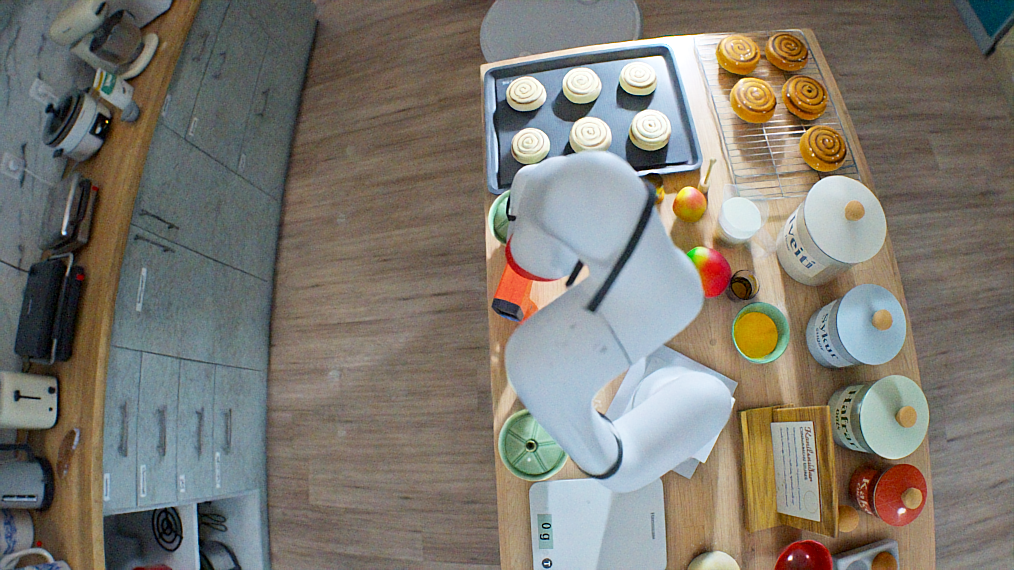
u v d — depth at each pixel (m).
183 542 1.298
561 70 0.939
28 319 1.003
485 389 1.700
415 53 2.239
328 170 2.143
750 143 0.815
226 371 1.595
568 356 0.330
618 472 0.425
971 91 1.564
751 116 0.783
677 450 0.446
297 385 1.868
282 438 1.816
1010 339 1.281
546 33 1.194
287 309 1.980
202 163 1.557
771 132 0.812
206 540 1.636
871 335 0.555
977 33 1.582
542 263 0.453
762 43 0.868
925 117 1.592
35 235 1.235
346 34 2.412
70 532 0.913
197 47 1.507
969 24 1.619
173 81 1.396
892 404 0.522
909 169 1.557
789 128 0.806
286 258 2.057
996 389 1.252
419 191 1.993
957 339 1.346
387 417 1.748
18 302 1.151
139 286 1.239
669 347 0.751
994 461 1.185
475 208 1.912
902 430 0.509
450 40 2.214
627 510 0.677
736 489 0.664
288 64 2.139
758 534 0.635
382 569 1.582
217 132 1.640
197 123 1.528
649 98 0.878
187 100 1.472
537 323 0.350
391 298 1.881
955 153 1.520
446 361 1.761
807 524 0.557
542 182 0.368
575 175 0.321
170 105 1.388
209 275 1.566
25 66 1.153
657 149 0.845
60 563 0.874
